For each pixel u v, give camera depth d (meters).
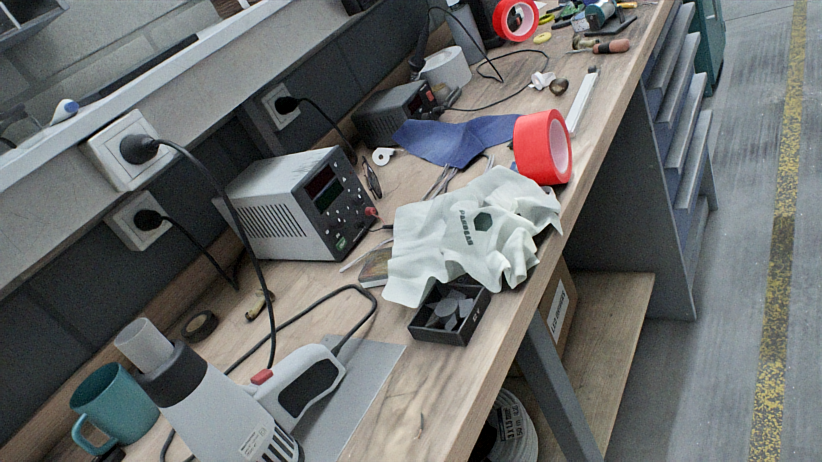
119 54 0.974
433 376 0.625
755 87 2.409
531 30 1.429
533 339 0.773
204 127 0.838
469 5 1.438
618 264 1.597
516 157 0.783
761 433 1.274
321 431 0.631
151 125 0.774
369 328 0.749
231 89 0.877
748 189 1.929
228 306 0.981
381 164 1.175
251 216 0.959
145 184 1.008
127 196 0.982
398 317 0.740
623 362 1.358
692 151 1.564
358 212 0.950
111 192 0.730
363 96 1.470
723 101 2.432
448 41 1.752
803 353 1.380
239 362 0.816
